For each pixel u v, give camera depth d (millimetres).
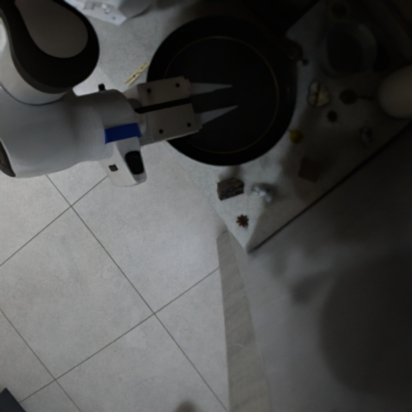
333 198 919
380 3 784
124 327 2175
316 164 962
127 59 1081
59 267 2219
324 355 453
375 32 871
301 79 959
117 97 586
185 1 1006
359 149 945
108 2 984
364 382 359
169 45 1003
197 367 2099
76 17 479
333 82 934
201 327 2059
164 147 1960
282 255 870
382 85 868
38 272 2258
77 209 2137
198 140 1064
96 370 2263
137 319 2148
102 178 2073
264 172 1032
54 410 2382
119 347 2202
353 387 366
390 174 746
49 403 2383
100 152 594
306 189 1007
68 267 2205
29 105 576
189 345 2092
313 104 946
